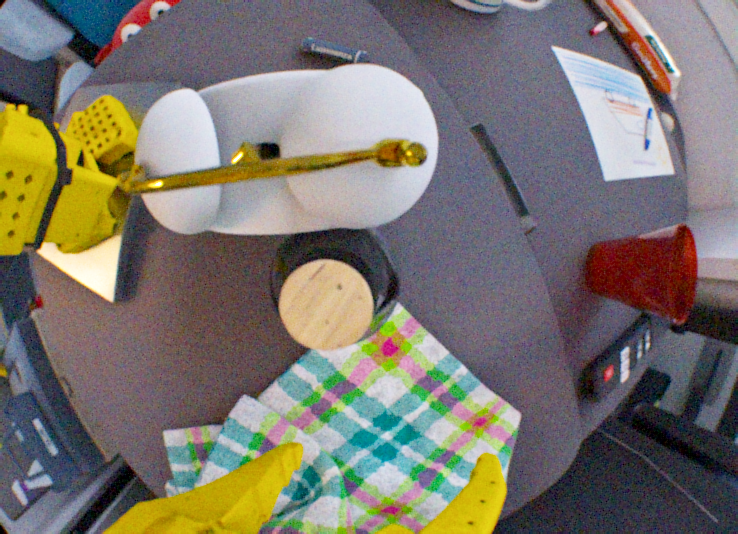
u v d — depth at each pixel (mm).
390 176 50
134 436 132
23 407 226
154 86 115
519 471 165
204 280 137
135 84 113
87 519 258
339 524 96
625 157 187
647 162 192
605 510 178
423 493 127
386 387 145
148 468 133
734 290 134
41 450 213
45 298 118
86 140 95
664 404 598
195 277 136
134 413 132
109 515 378
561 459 171
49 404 314
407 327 145
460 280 151
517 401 160
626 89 188
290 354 143
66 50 473
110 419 129
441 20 164
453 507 51
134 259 131
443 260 150
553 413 165
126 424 131
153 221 131
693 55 119
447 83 166
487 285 153
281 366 143
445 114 147
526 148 174
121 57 117
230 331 139
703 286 195
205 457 120
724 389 335
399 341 145
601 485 223
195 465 116
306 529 90
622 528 130
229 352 140
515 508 169
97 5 115
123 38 154
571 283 182
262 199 60
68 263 112
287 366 144
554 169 177
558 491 270
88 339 126
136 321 132
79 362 125
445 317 151
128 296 131
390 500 127
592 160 182
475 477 64
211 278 137
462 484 128
